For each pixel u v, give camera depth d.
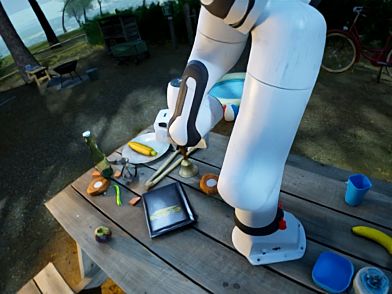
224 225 0.728
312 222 0.679
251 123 0.366
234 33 0.411
